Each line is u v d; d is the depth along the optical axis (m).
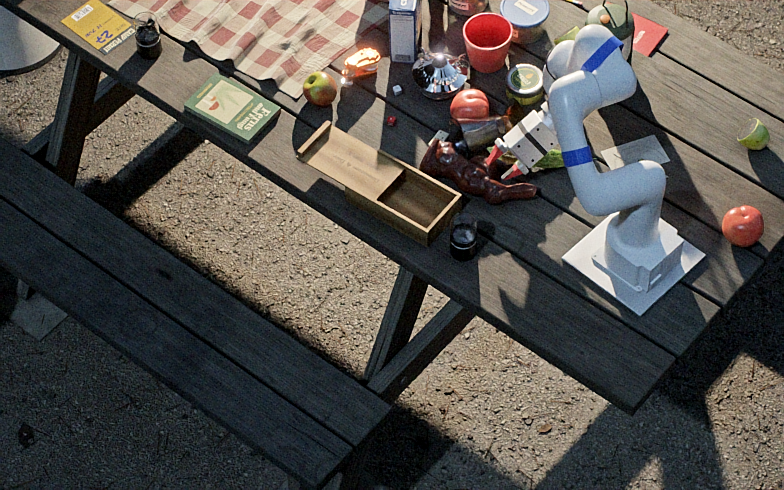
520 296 3.963
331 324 4.840
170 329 4.308
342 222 4.101
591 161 3.752
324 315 4.856
